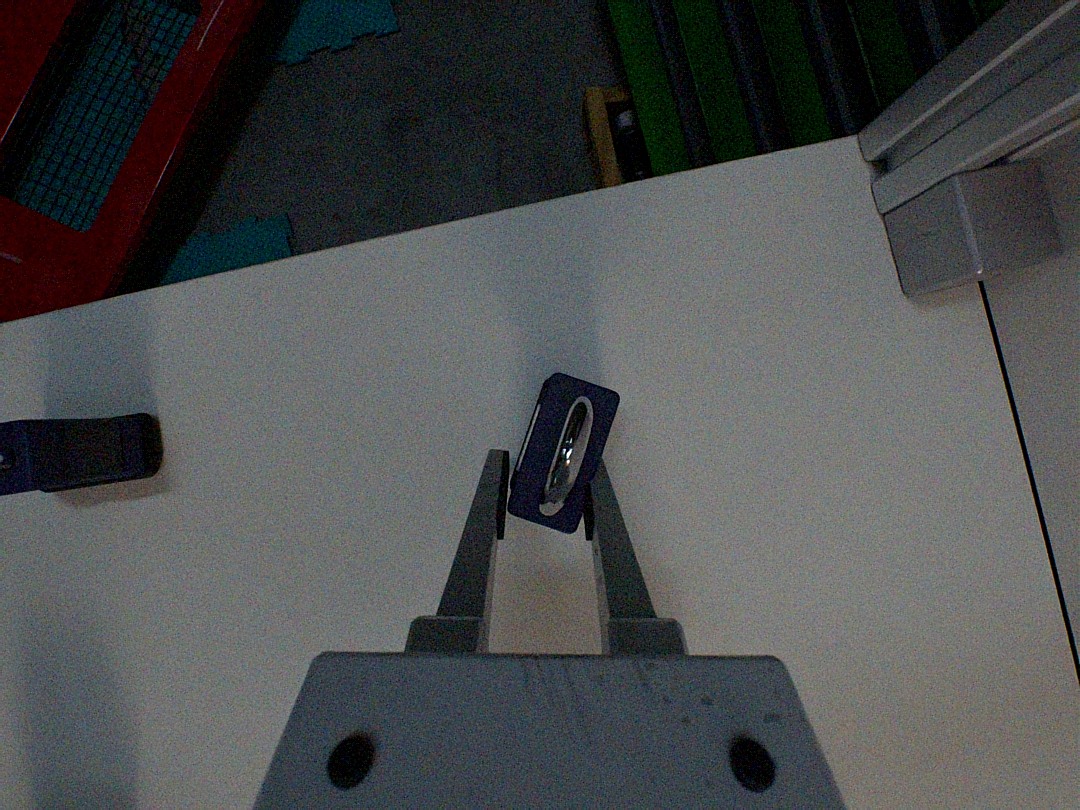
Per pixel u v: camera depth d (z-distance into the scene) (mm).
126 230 961
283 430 197
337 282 200
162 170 954
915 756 192
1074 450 179
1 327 199
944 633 194
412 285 200
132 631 194
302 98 1094
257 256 1067
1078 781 192
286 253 1067
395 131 1091
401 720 69
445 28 1102
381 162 1087
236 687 193
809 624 195
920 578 195
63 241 995
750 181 203
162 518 196
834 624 195
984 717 193
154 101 994
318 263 201
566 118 1093
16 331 199
